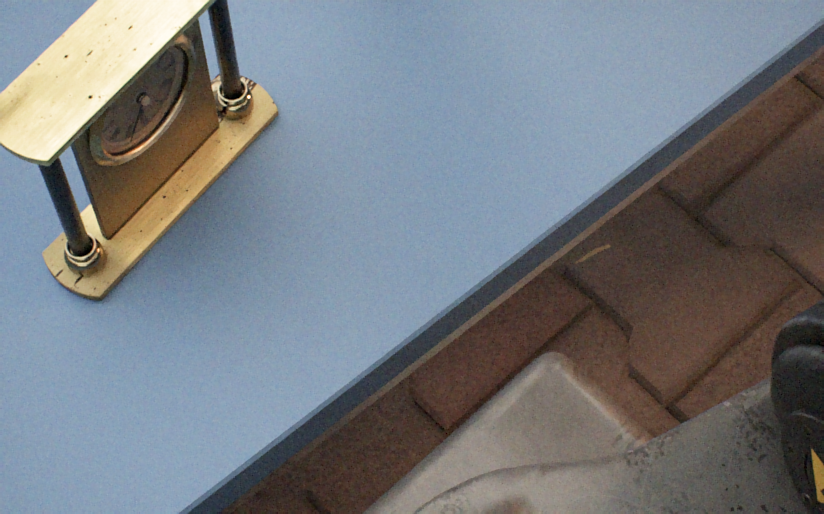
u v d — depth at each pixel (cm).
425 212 66.6
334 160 67.7
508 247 65.9
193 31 61.7
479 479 51.8
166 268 65.7
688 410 137.9
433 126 68.3
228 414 63.0
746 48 69.8
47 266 65.3
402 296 65.1
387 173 67.4
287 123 68.4
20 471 62.2
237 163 67.7
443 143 68.0
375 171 67.4
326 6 70.9
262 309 64.9
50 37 70.4
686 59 69.6
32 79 57.1
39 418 63.0
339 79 69.3
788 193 146.6
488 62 69.6
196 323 64.7
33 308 65.0
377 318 64.7
